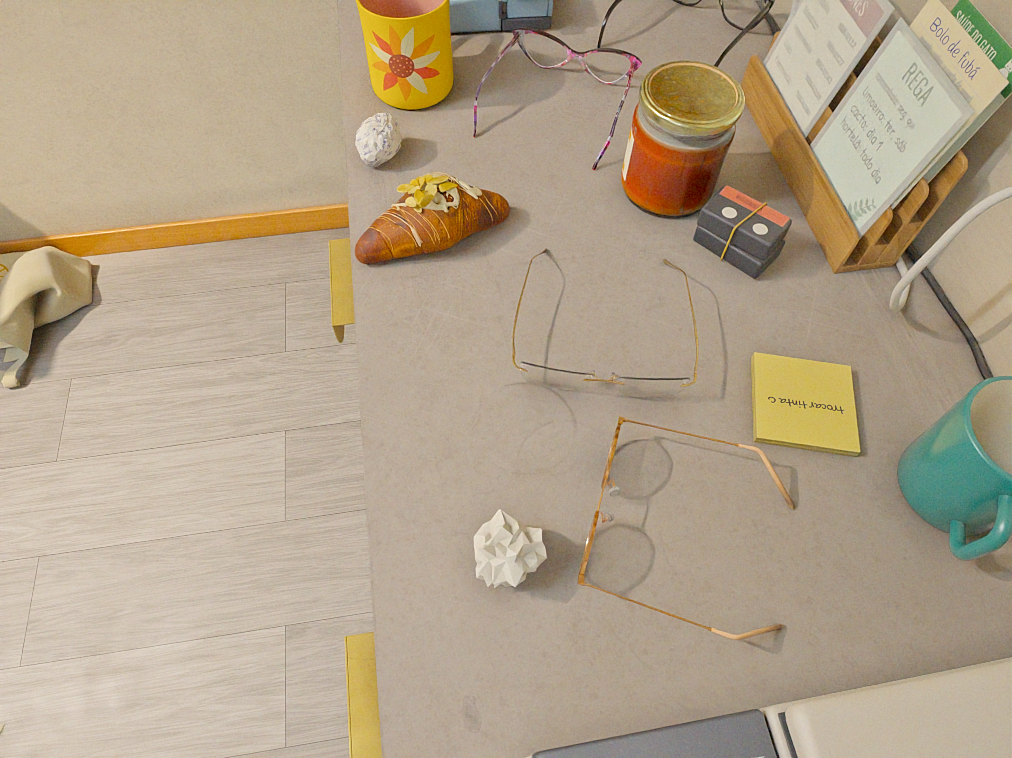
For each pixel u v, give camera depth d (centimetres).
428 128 67.1
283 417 137.4
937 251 44.3
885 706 24.1
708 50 74.6
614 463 49.2
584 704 41.1
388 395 51.7
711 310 56.4
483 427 50.5
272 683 112.3
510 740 40.1
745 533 46.8
